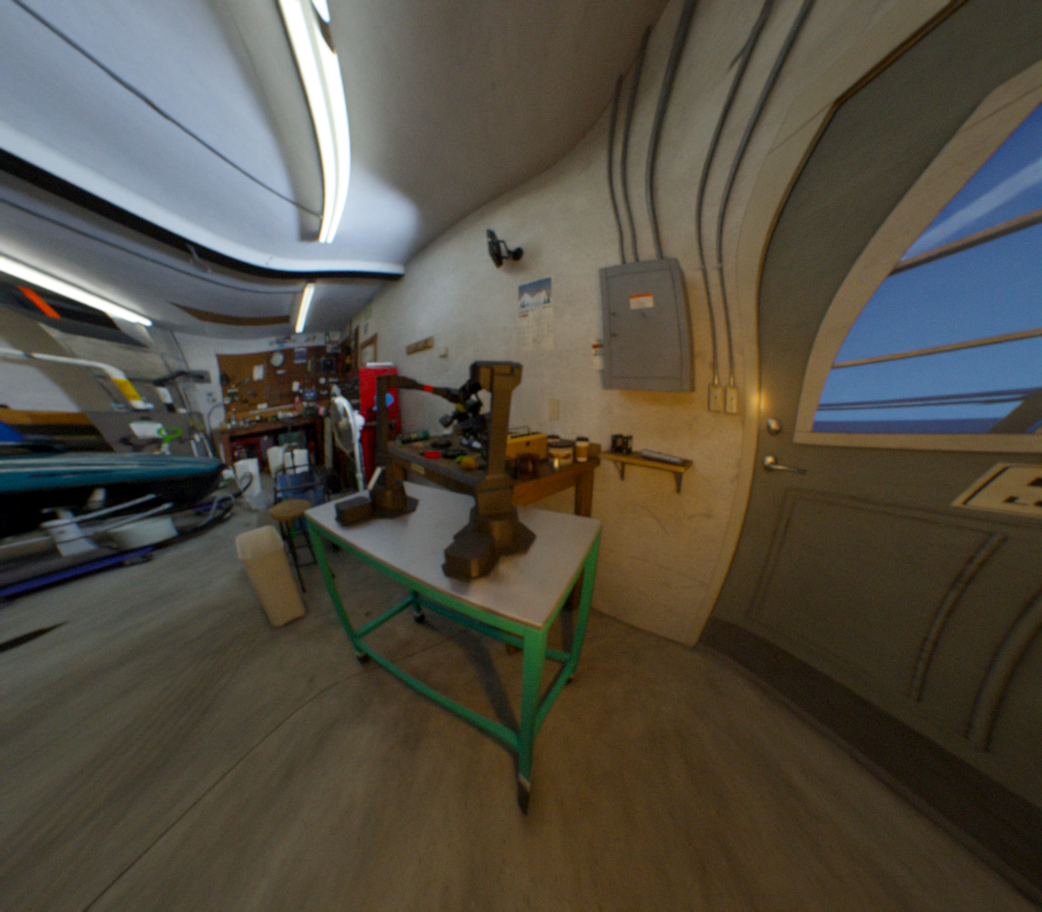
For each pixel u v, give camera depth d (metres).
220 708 0.835
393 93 0.922
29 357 2.748
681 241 0.853
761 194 0.668
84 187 1.414
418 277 2.524
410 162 1.137
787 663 0.778
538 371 1.603
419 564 0.628
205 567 1.538
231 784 0.700
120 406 2.900
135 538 1.663
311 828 0.619
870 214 0.590
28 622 1.359
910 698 0.669
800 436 0.676
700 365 0.958
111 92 1.136
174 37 0.966
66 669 1.090
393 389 3.013
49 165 1.389
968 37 0.571
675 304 0.874
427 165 1.165
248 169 1.210
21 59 1.157
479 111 0.948
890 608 0.641
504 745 0.701
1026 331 0.527
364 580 1.755
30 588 1.600
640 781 0.639
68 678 1.056
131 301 2.679
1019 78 0.543
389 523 0.836
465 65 0.864
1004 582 0.575
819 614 0.708
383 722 0.756
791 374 0.676
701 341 0.931
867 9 0.626
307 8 0.818
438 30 0.826
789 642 0.764
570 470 1.214
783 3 0.691
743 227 0.693
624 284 1.011
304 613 1.270
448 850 0.571
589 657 1.132
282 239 1.616
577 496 1.401
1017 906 0.677
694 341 0.955
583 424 1.435
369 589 1.663
